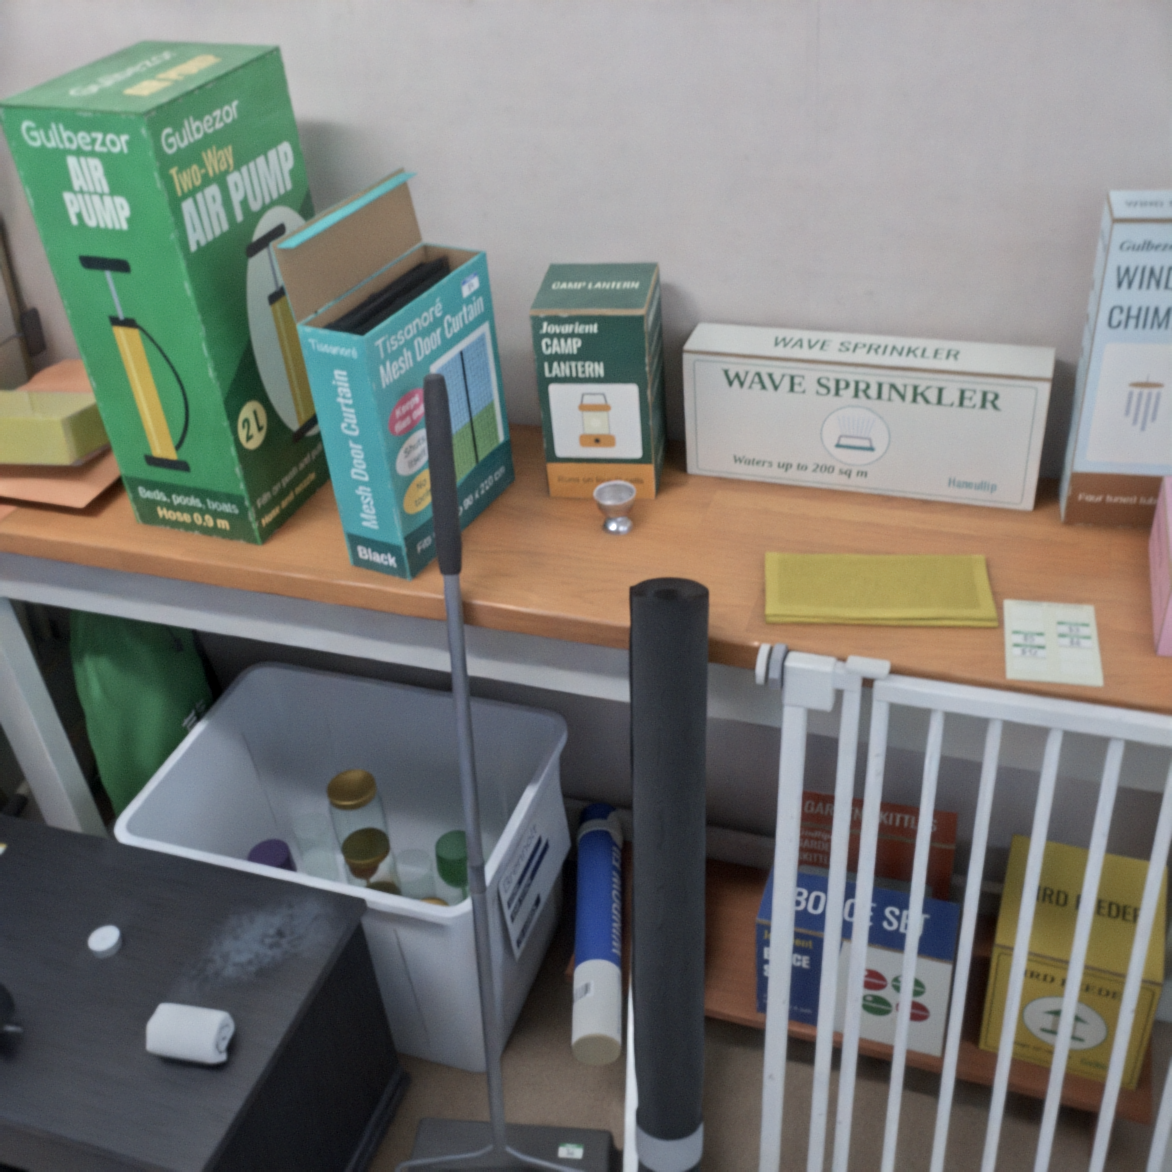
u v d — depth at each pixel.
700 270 1.610
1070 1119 1.887
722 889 2.092
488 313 1.550
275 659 2.304
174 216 1.377
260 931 1.701
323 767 2.287
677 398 1.726
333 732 2.222
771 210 1.537
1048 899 1.751
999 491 1.546
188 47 1.515
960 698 1.297
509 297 1.721
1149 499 1.477
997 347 1.514
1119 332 1.374
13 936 1.728
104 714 2.010
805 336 1.576
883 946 1.734
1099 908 1.733
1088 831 1.922
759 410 1.588
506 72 1.546
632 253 1.627
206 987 1.636
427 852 2.311
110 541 1.651
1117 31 1.317
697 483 1.655
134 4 1.657
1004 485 1.539
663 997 1.480
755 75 1.454
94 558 1.663
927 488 1.575
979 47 1.365
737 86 1.468
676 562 1.520
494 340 1.575
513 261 1.688
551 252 1.663
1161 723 1.243
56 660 2.287
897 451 1.559
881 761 1.363
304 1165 1.699
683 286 1.630
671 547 1.545
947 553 1.492
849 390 1.534
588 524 1.599
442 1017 1.936
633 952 1.525
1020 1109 1.904
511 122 1.580
